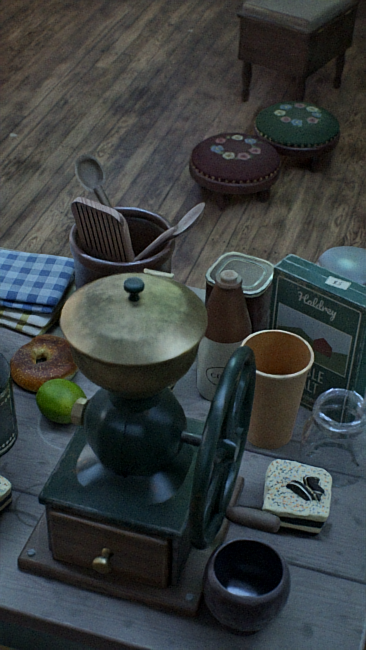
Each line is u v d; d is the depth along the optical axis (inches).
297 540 43.75
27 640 44.73
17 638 44.89
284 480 44.43
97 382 35.75
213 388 49.98
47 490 39.89
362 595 41.52
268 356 47.89
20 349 52.08
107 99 146.38
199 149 121.70
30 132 137.54
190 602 40.18
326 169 131.58
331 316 46.02
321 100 148.08
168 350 34.64
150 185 127.04
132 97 147.14
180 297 36.41
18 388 51.08
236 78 153.41
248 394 42.09
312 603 41.14
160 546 38.78
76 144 135.16
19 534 43.57
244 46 141.01
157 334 34.74
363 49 163.73
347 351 46.50
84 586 41.31
